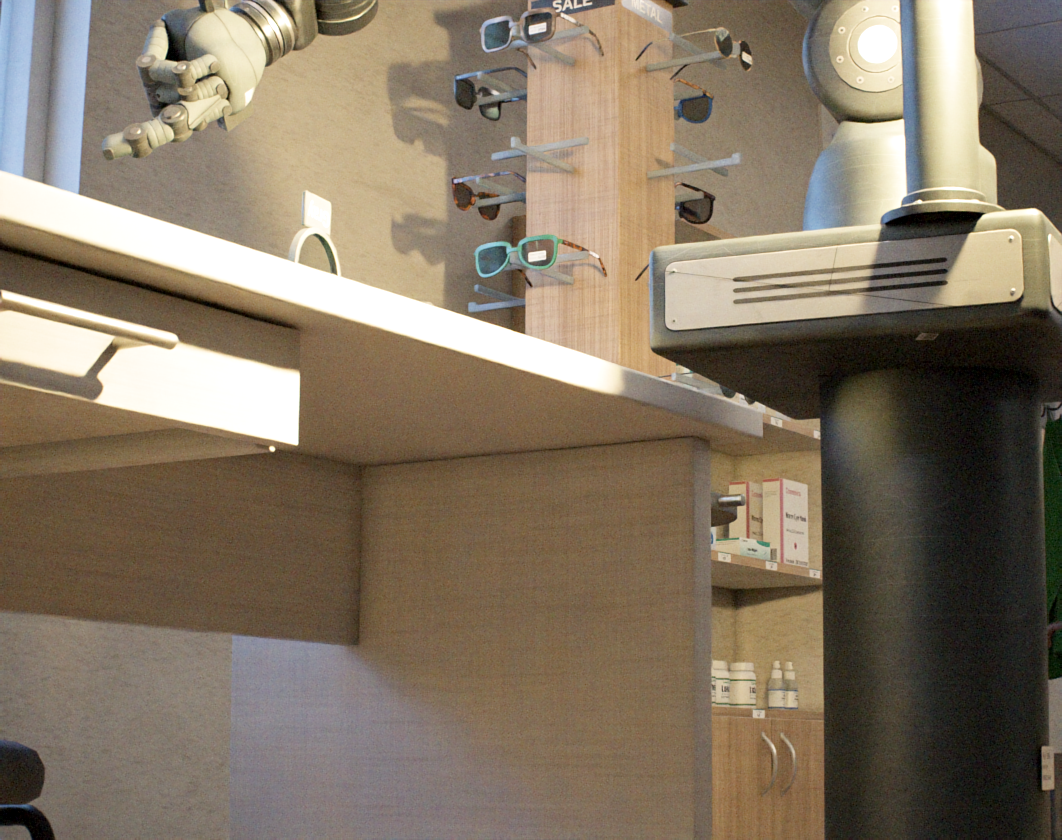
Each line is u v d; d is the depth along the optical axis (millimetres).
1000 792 1492
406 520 1991
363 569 2009
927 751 1494
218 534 1845
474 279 3972
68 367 1212
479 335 1502
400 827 1942
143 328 1217
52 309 1155
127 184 3197
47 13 3181
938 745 1493
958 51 1454
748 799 4027
